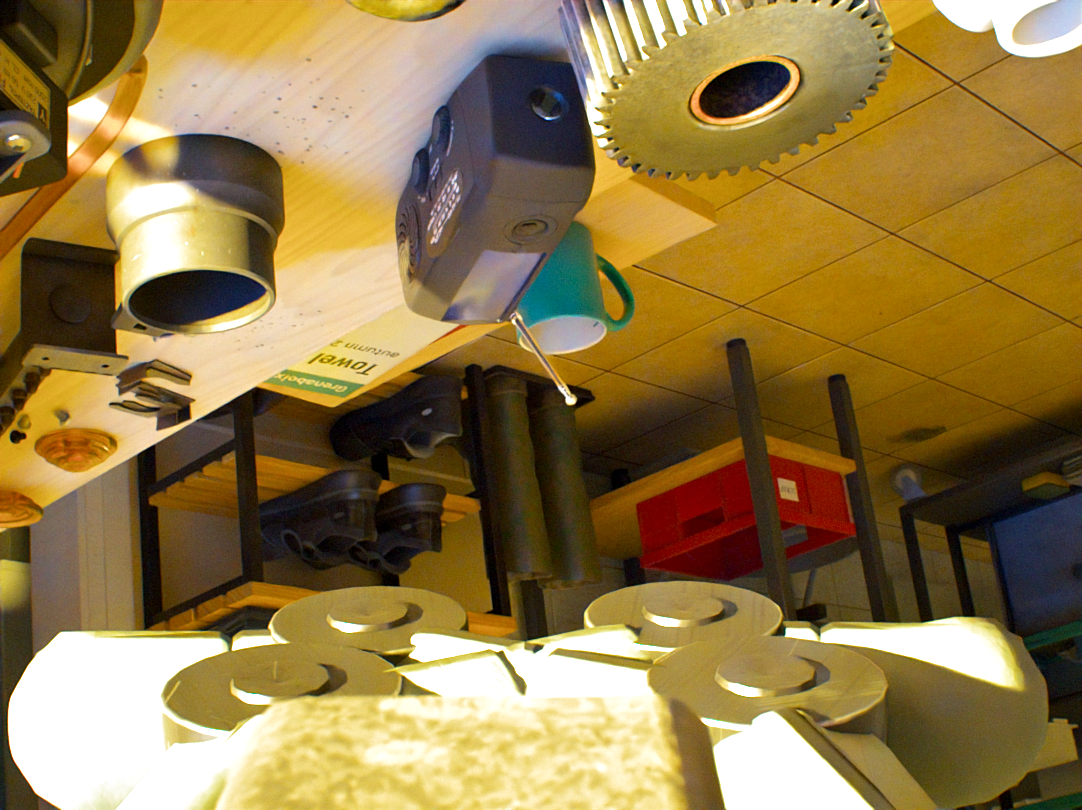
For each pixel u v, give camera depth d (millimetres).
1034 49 508
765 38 512
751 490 2710
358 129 631
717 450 2780
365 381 1668
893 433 3363
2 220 657
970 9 521
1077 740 3360
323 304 770
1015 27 507
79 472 931
